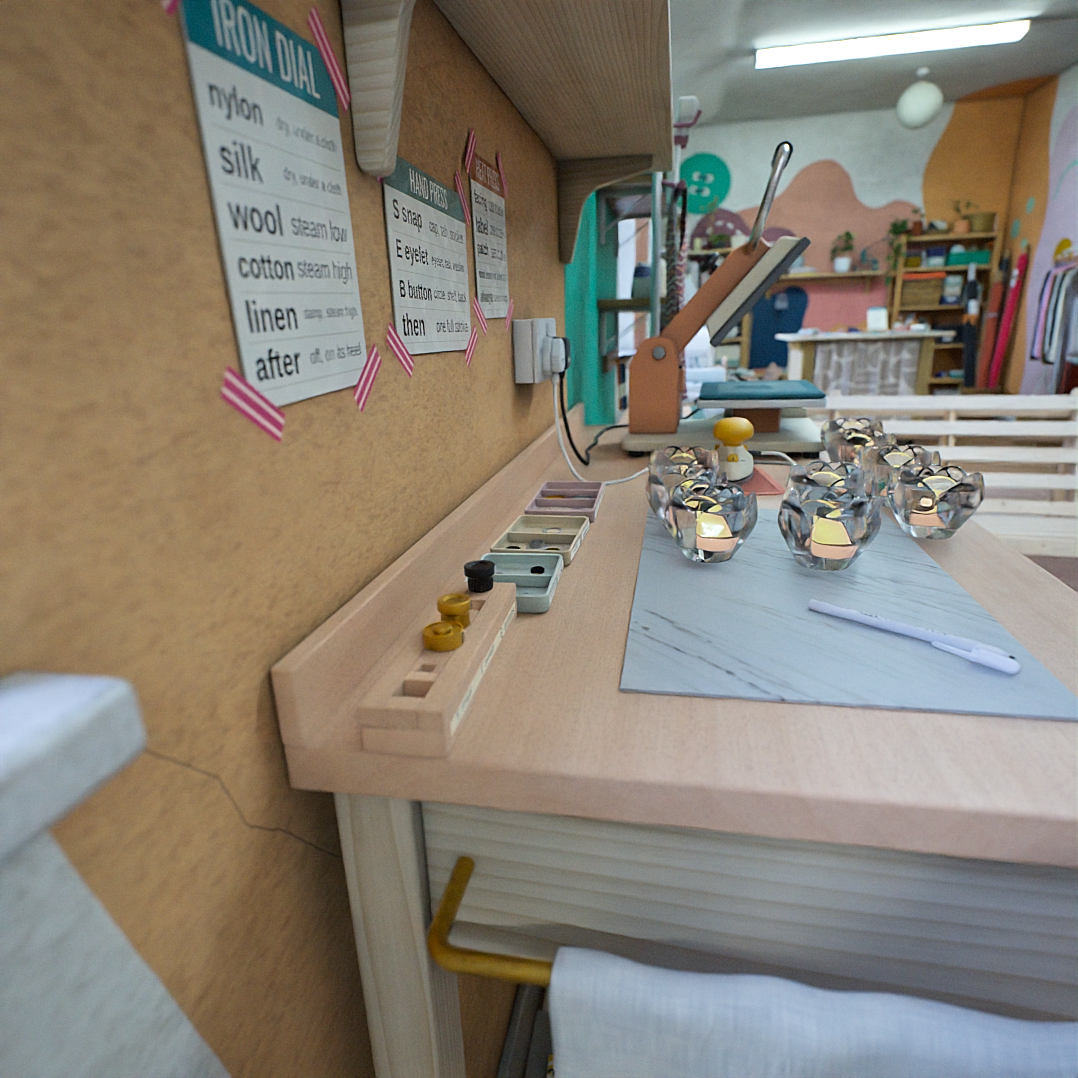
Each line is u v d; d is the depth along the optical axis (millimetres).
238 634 363
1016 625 518
